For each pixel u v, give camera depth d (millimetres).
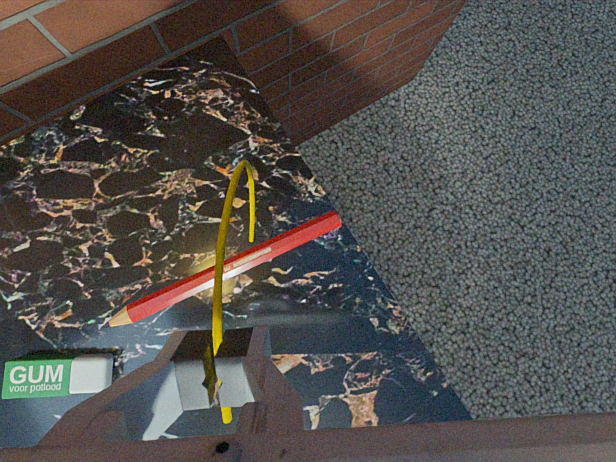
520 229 1067
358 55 730
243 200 203
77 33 334
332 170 1068
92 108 208
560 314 1027
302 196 206
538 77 1167
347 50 681
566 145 1127
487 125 1125
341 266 200
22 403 178
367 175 1071
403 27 729
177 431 180
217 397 184
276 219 203
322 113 931
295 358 189
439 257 1038
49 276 190
